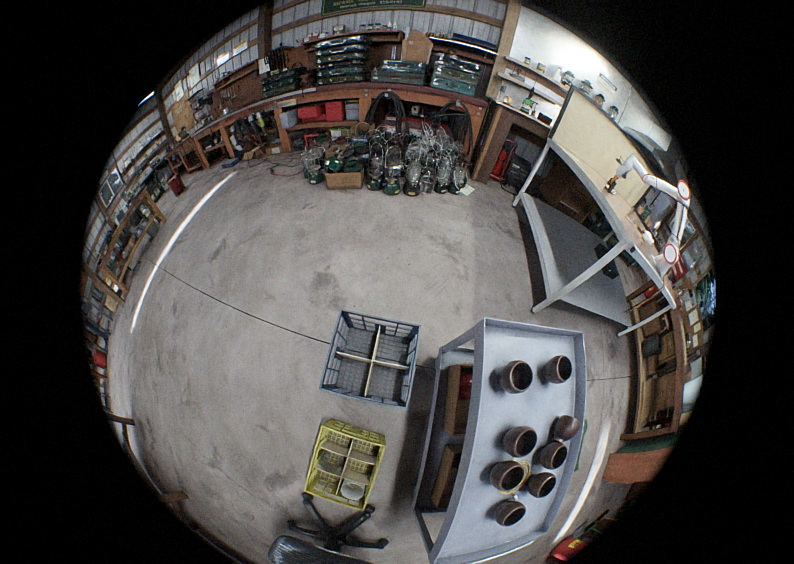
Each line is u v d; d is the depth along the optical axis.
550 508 0.208
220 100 1.192
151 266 1.053
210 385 0.769
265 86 1.041
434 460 0.637
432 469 0.615
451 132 1.728
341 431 0.676
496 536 0.190
